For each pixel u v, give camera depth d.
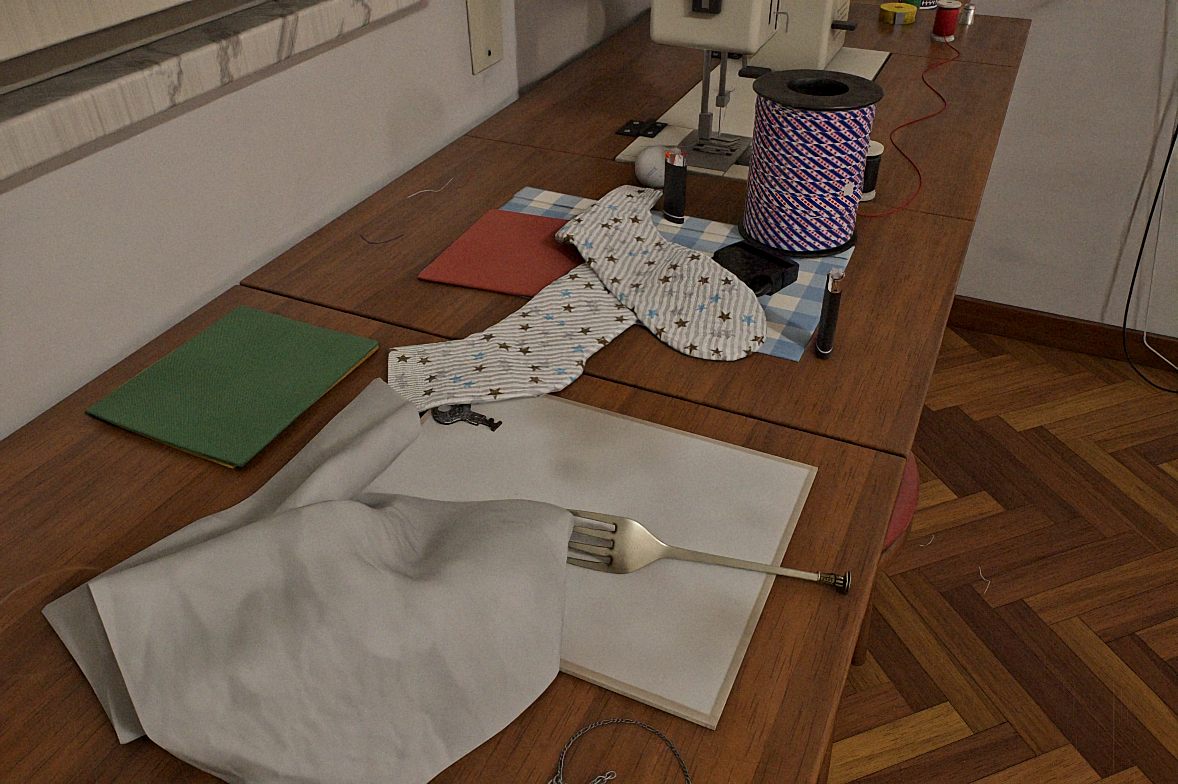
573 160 0.880
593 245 0.701
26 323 0.571
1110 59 1.636
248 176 0.711
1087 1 1.603
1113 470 1.643
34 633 0.435
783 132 0.668
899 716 1.249
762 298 0.668
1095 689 1.279
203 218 0.680
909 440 0.538
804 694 0.401
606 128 0.946
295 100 0.738
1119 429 1.735
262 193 0.729
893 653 1.332
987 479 1.628
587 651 0.417
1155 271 1.800
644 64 1.115
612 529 0.479
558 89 1.046
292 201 0.763
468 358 0.602
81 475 0.524
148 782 0.373
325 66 0.760
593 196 0.814
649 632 0.425
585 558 0.463
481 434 0.544
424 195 0.820
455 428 0.549
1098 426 1.743
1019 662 1.316
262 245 0.743
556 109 0.993
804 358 0.607
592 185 0.833
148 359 0.617
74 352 0.608
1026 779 1.173
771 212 0.704
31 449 0.544
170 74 0.591
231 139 0.687
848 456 0.527
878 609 1.397
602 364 0.604
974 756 1.200
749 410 0.563
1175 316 1.831
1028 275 1.910
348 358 0.602
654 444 0.534
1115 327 1.882
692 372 0.596
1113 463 1.658
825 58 1.059
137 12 0.560
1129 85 1.646
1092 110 1.693
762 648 0.421
